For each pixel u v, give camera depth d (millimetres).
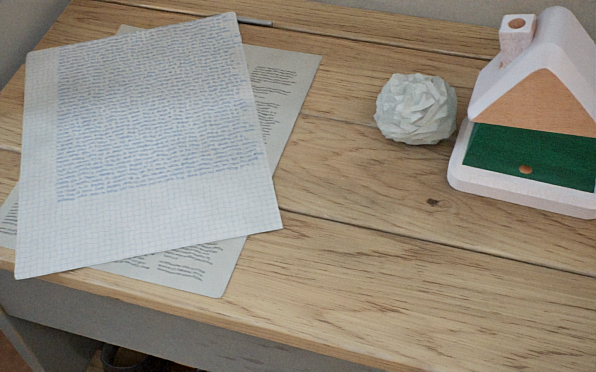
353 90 712
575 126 546
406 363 540
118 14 810
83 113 719
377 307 568
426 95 625
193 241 616
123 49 772
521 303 561
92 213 642
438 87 634
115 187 658
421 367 537
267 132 686
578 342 538
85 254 617
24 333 838
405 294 573
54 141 699
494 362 534
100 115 716
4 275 719
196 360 729
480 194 622
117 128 703
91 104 725
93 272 608
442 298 568
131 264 608
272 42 763
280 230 619
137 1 822
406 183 638
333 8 788
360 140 672
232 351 685
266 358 673
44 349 885
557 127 553
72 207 648
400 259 592
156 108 715
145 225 631
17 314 789
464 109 685
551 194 597
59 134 704
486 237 599
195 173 661
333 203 631
